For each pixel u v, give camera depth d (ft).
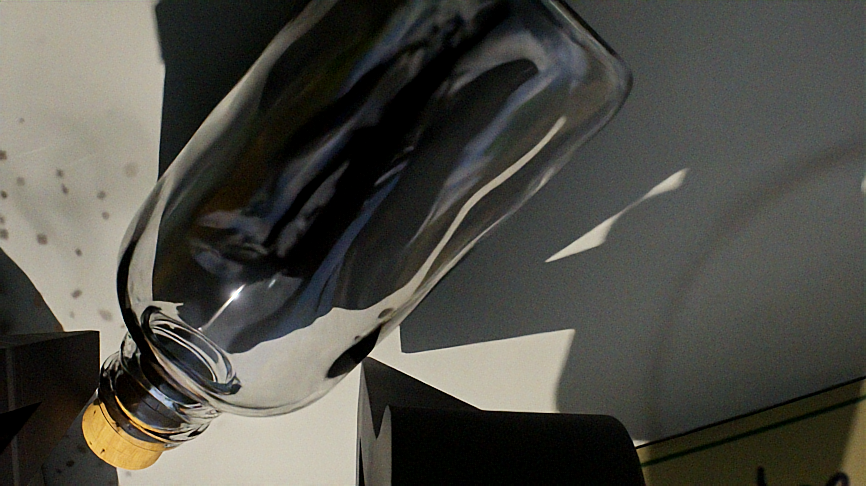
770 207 0.397
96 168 0.417
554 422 0.193
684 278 0.417
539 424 0.191
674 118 0.383
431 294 0.432
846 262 0.406
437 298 0.433
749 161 0.388
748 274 0.413
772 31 0.362
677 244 0.409
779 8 0.357
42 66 0.396
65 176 0.420
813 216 0.397
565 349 0.439
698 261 0.412
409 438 0.180
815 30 0.360
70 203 0.427
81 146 0.412
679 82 0.375
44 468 0.510
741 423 0.444
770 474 0.415
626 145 0.390
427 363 0.450
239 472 0.495
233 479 0.498
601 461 0.181
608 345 0.436
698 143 0.387
